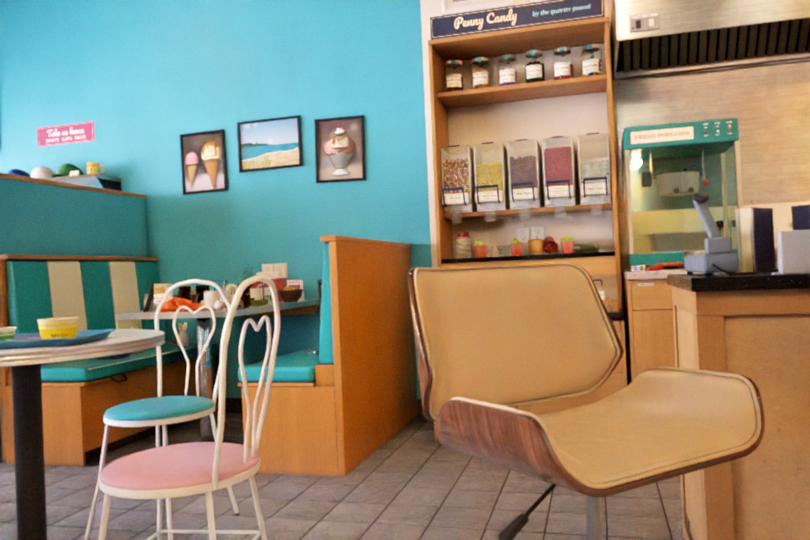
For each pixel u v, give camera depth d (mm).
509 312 1577
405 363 4123
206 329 3722
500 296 1573
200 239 4760
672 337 3382
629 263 3615
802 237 1657
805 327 1677
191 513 2687
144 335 2031
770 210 1892
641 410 1469
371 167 4437
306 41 4555
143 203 4838
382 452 3482
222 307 3485
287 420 3166
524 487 2833
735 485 1718
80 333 2016
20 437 1957
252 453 1749
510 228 4206
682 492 2222
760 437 1288
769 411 1698
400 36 4387
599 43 4052
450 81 4047
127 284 4469
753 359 1707
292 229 4581
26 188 3844
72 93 5033
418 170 4356
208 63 4743
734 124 3447
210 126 4739
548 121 4147
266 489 2952
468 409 1208
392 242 3963
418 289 1415
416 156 4360
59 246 4062
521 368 1567
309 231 4549
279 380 3185
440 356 1447
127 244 4653
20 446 1957
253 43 4655
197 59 4766
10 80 5177
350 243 3288
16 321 3599
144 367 3923
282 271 4585
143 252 4814
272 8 4618
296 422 3154
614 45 3638
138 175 4888
